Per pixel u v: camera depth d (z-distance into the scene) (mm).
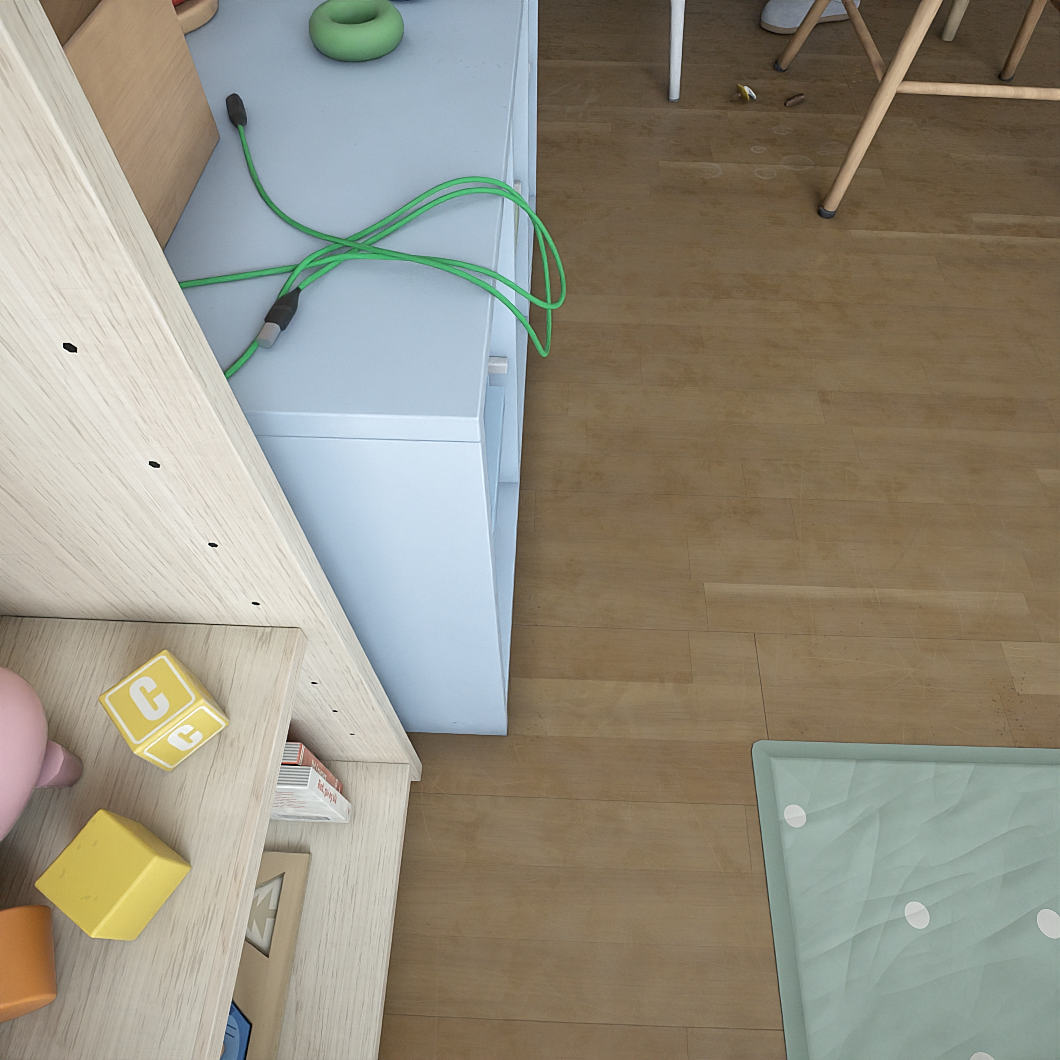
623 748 781
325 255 401
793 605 874
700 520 939
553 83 1538
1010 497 961
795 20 1650
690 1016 650
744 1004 655
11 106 166
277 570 362
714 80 1550
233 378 351
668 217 1285
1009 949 672
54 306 218
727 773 767
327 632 427
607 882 710
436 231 413
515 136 841
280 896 623
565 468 983
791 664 833
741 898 702
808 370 1084
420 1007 653
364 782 685
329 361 357
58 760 354
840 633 854
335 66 517
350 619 538
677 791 757
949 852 719
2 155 176
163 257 221
